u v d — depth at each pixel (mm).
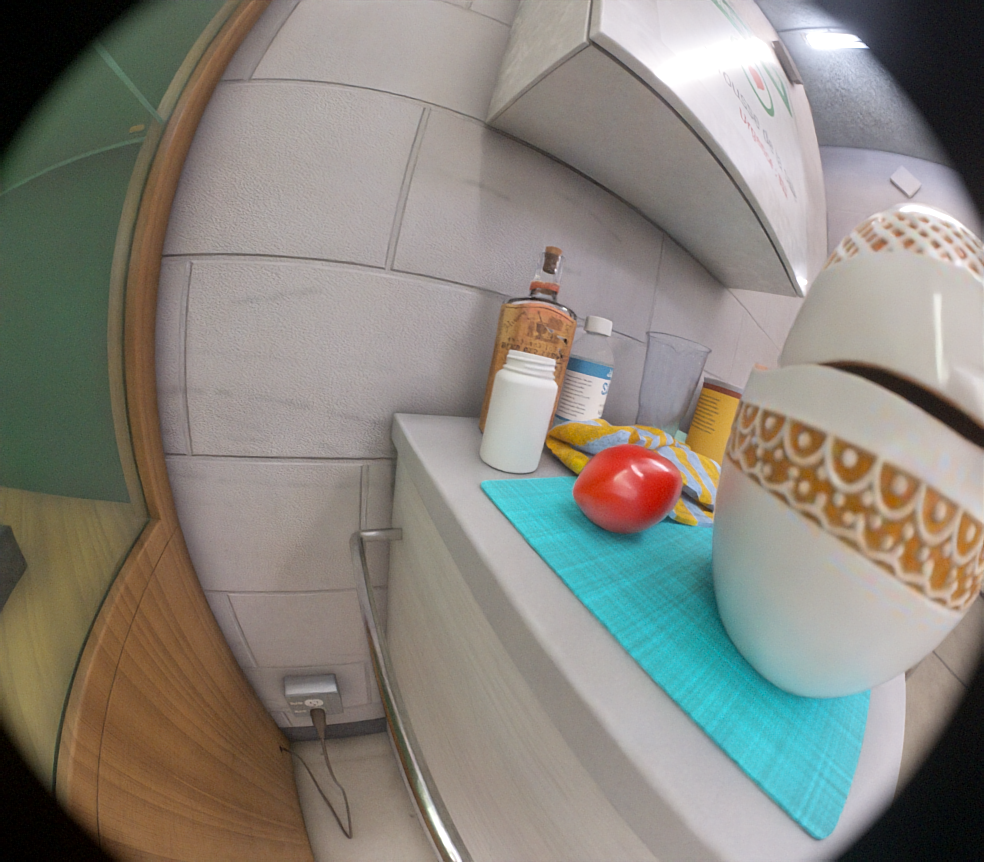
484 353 349
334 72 157
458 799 183
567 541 155
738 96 138
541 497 198
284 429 287
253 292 228
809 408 58
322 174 210
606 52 105
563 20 105
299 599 364
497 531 158
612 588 123
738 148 165
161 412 221
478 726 156
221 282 211
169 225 162
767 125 171
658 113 152
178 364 216
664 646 92
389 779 469
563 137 238
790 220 252
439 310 310
